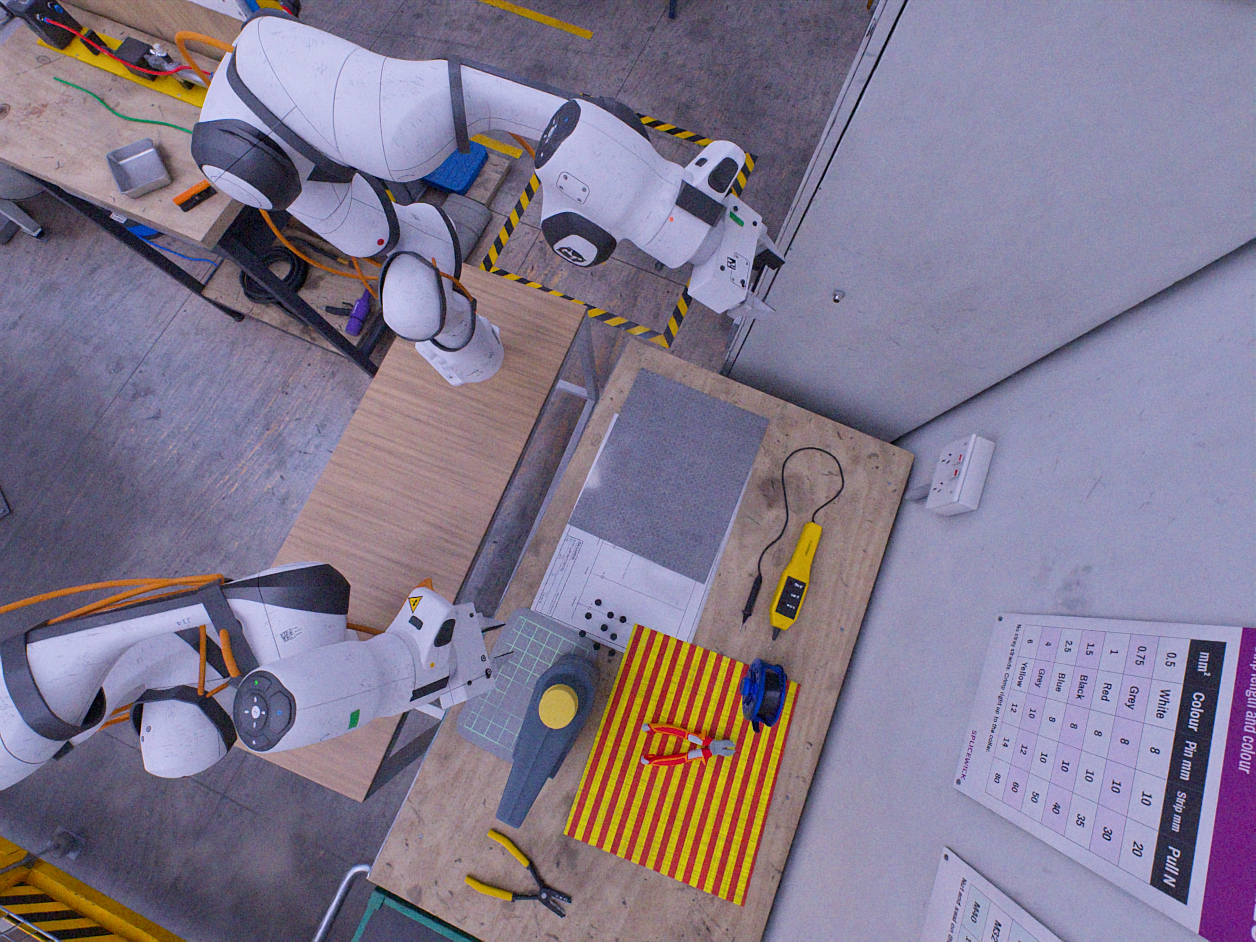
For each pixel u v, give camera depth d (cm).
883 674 78.9
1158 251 51.5
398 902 81.8
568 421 193.1
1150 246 51.4
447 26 238.7
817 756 84.7
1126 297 57.6
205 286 183.0
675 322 203.2
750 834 81.8
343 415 192.9
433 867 80.5
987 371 78.2
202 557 179.9
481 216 207.2
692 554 92.2
